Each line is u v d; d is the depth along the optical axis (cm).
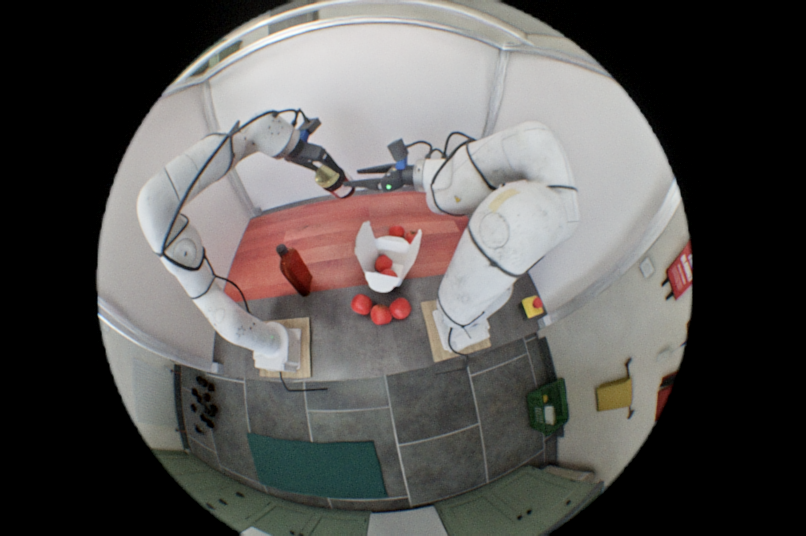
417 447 90.2
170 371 69.1
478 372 119.0
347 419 100.1
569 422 69.6
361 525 34.8
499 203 12.9
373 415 102.9
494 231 13.9
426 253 70.5
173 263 11.3
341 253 69.5
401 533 27.0
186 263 13.8
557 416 80.1
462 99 52.6
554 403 94.0
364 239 53.4
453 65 36.6
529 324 55.7
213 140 10.8
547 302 57.8
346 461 81.4
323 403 104.7
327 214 81.8
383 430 97.2
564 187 12.1
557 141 10.9
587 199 31.3
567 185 12.3
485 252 15.6
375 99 51.7
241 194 68.8
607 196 23.1
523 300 56.1
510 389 109.4
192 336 35.4
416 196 90.4
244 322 28.6
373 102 52.8
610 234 25.7
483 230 15.1
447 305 26.5
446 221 80.8
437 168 31.9
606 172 20.0
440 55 32.5
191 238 14.0
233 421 80.9
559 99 21.0
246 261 67.0
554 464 57.7
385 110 57.1
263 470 61.4
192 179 10.6
